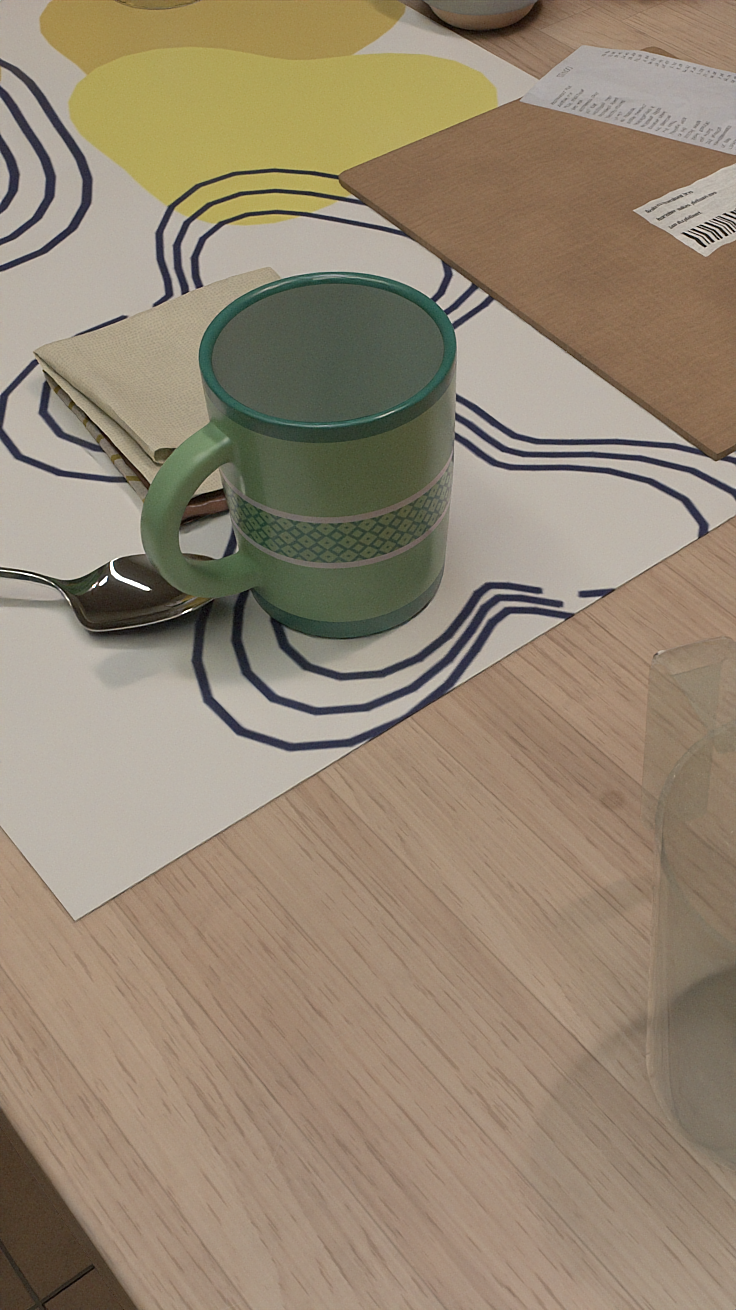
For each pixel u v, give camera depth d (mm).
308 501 575
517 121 879
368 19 971
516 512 679
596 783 584
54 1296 1387
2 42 969
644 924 544
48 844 573
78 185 860
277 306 609
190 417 707
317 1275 469
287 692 617
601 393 729
